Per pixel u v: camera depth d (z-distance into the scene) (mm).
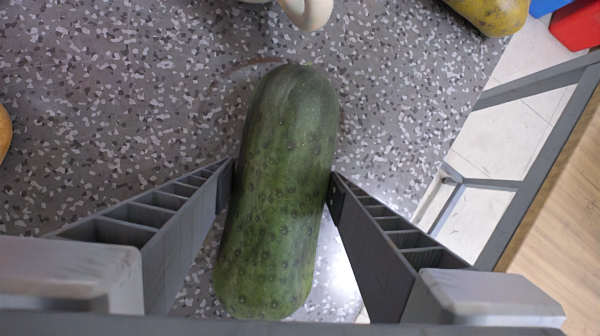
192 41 154
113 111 146
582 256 311
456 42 185
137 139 148
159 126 150
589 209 313
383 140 175
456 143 1177
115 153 146
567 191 307
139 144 149
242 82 159
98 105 145
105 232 58
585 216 312
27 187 138
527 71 1250
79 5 143
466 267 64
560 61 1286
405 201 177
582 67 378
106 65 146
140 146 149
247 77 159
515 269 293
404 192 177
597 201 315
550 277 302
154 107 150
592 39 1185
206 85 155
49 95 141
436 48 182
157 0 151
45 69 140
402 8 178
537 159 349
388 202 175
